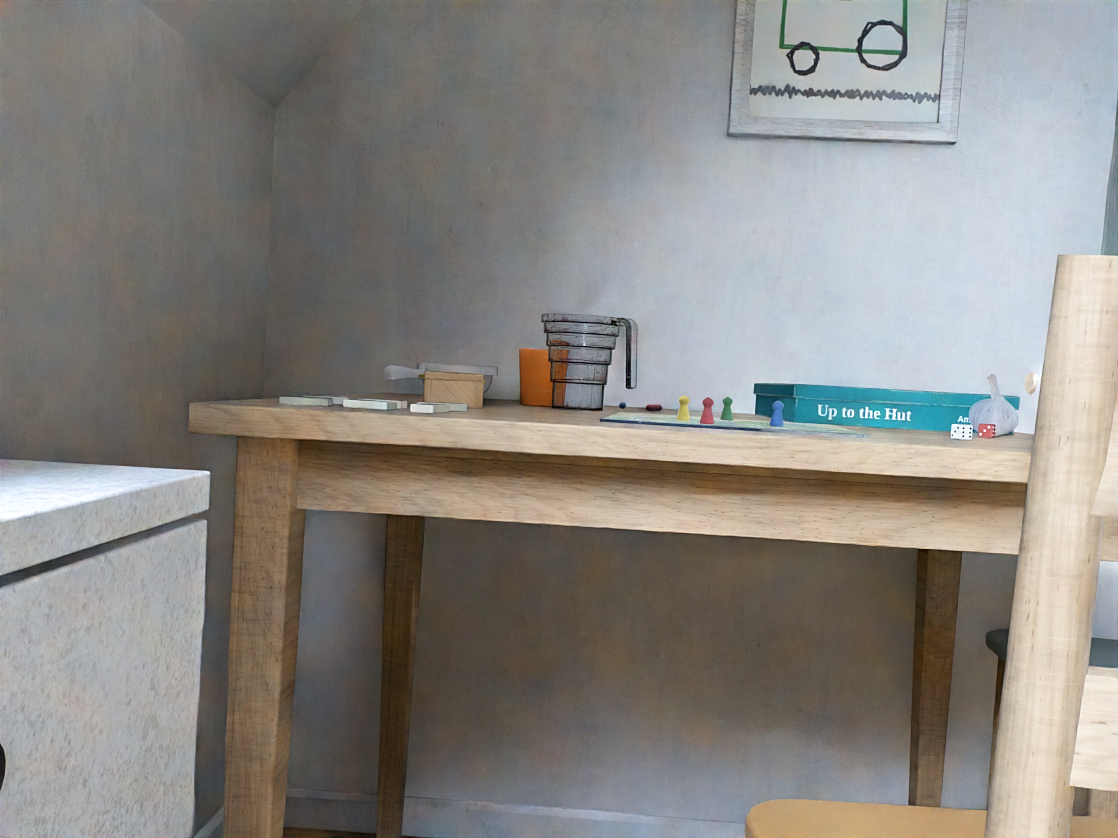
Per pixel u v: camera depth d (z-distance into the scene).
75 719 0.441
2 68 0.998
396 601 1.650
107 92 1.193
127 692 0.487
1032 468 0.419
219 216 1.532
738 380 1.715
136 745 0.500
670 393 1.721
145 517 0.494
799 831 0.791
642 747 1.742
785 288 1.706
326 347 1.750
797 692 1.725
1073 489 0.405
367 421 0.940
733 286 1.710
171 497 0.521
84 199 1.155
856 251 1.698
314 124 1.739
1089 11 1.668
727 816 1.737
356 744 1.768
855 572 1.714
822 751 1.726
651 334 1.720
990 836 0.437
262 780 0.992
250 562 0.984
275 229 1.748
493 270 1.731
